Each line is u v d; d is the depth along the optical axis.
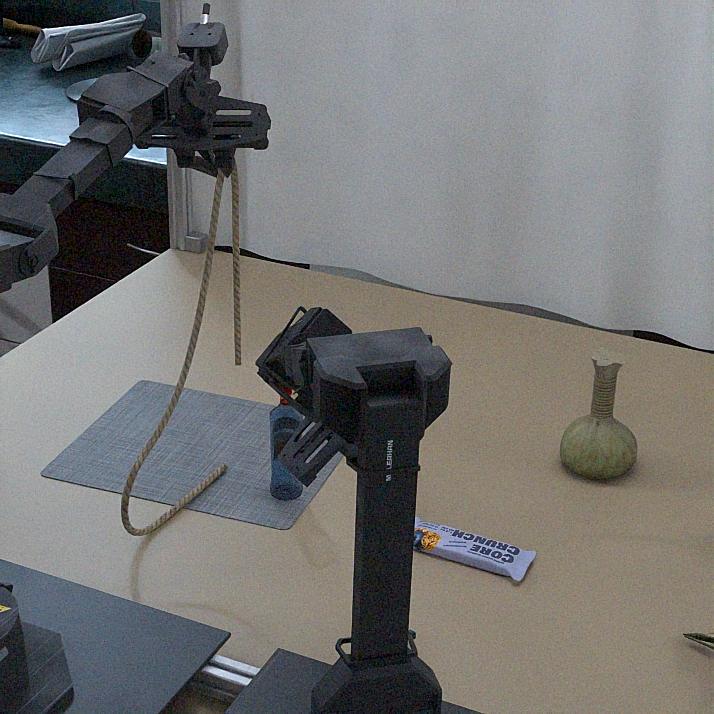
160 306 2.254
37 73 3.137
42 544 1.671
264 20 2.253
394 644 1.126
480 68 2.142
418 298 2.300
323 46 2.249
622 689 1.463
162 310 2.241
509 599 1.594
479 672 1.482
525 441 1.904
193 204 2.448
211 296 2.291
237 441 1.886
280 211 2.386
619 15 2.017
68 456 1.844
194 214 2.456
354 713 1.159
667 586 1.622
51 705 1.357
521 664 1.495
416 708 1.166
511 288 2.280
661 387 2.046
